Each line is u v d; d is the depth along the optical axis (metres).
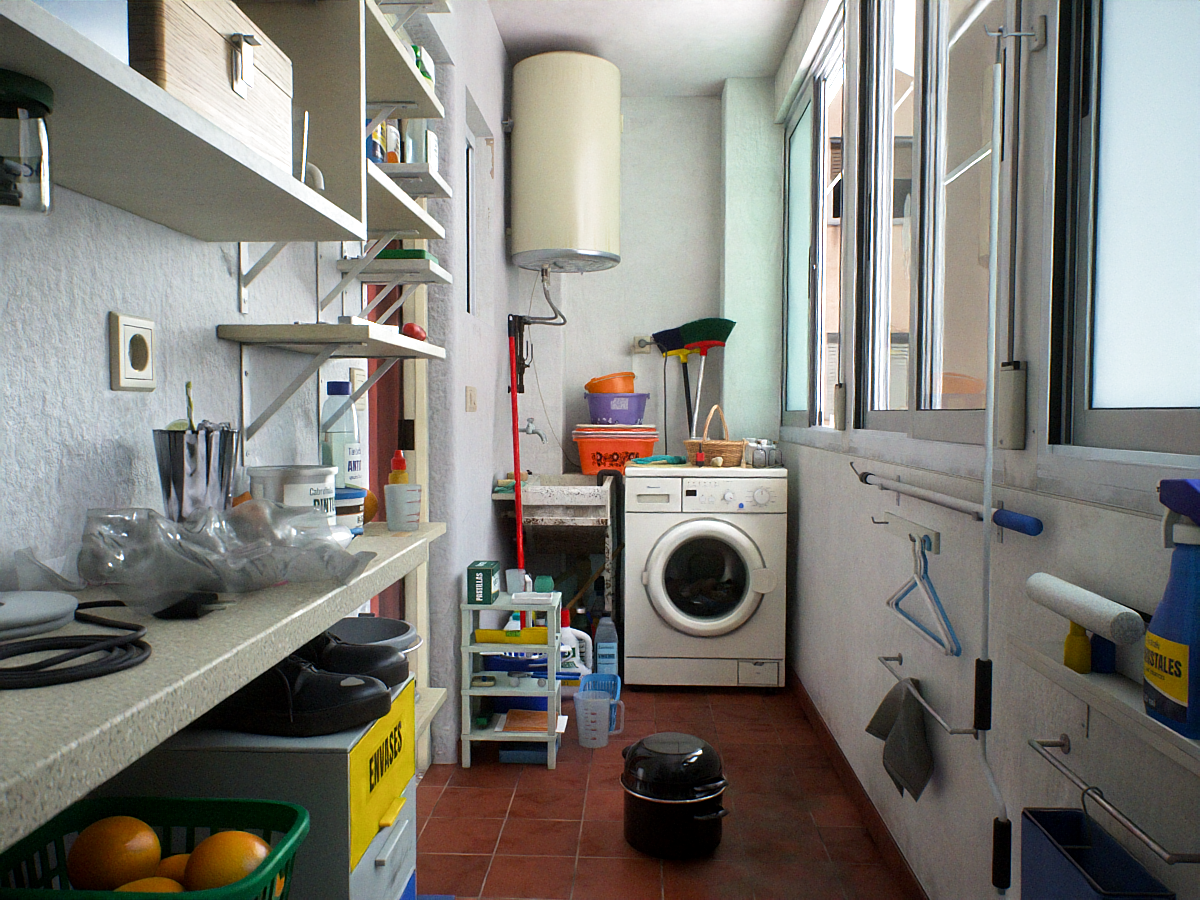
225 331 1.216
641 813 2.221
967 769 1.704
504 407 3.773
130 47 0.716
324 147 1.155
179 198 0.941
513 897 2.057
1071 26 1.391
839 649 2.806
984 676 1.475
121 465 0.997
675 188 4.328
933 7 2.078
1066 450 1.375
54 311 0.882
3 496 0.813
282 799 0.918
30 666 0.564
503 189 3.717
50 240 0.876
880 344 2.697
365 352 1.504
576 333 4.380
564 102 3.554
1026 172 1.480
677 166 4.323
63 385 0.896
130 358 1.029
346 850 0.917
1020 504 1.471
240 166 0.818
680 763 2.207
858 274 2.696
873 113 2.617
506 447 3.834
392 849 1.032
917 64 2.102
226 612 0.741
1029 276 1.467
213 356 1.210
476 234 3.493
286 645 0.718
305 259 1.538
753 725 3.191
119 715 0.491
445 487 2.797
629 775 2.255
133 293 1.019
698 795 2.198
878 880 2.135
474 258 3.484
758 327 4.113
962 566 1.735
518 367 3.859
